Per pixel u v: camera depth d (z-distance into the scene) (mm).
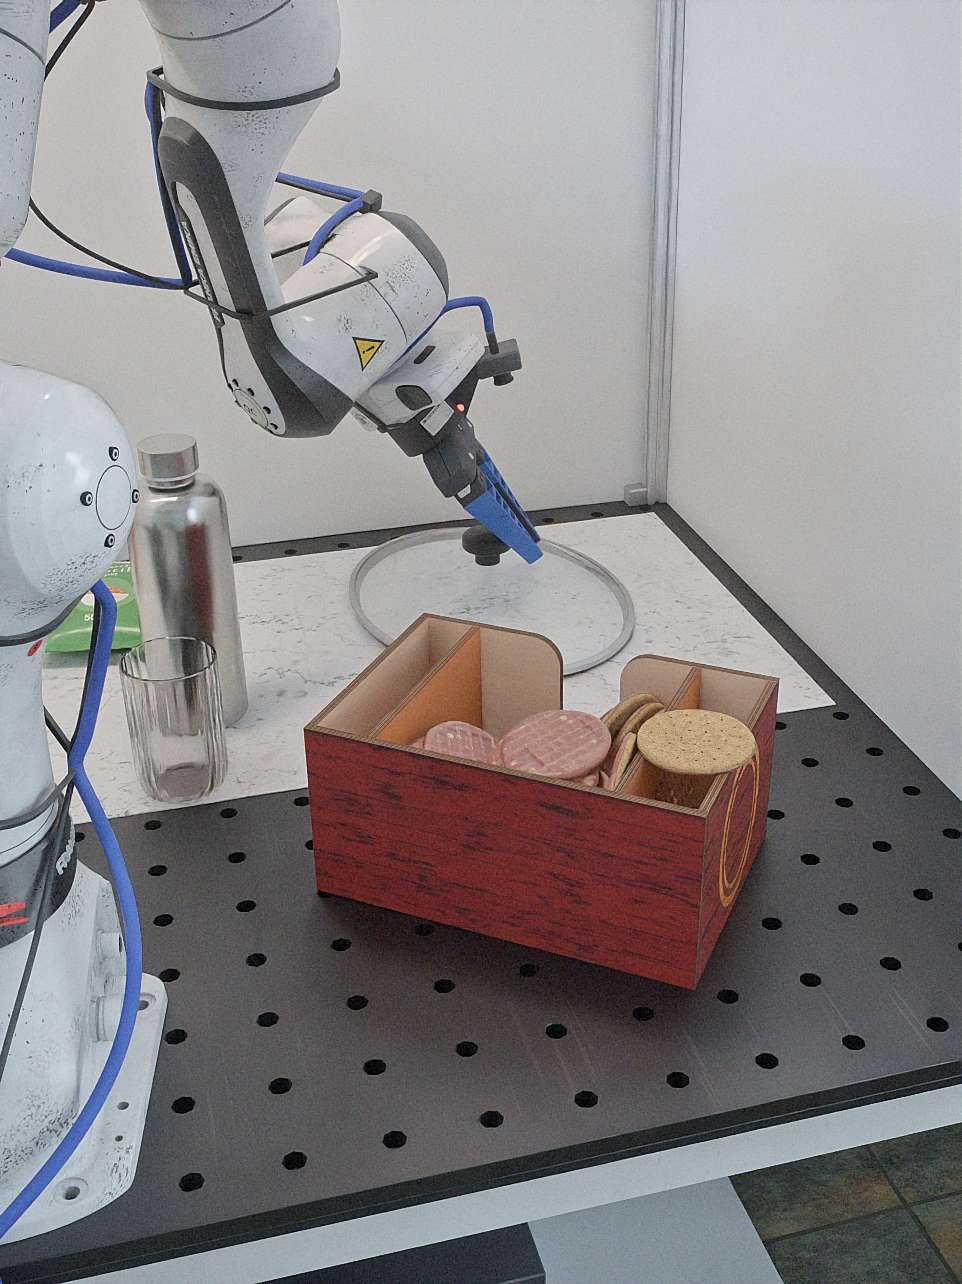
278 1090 789
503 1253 1173
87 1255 690
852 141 1023
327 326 1024
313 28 867
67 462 605
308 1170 728
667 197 1346
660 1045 801
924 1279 1705
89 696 738
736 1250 1466
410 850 881
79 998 737
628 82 1306
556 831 829
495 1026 817
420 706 915
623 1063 789
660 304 1387
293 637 1237
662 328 1403
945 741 1012
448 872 876
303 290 1033
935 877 928
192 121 890
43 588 622
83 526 616
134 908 738
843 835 970
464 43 1256
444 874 878
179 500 1020
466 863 867
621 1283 1435
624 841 813
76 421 613
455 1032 813
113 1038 751
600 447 1460
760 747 898
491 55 1266
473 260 1343
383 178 1289
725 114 1221
